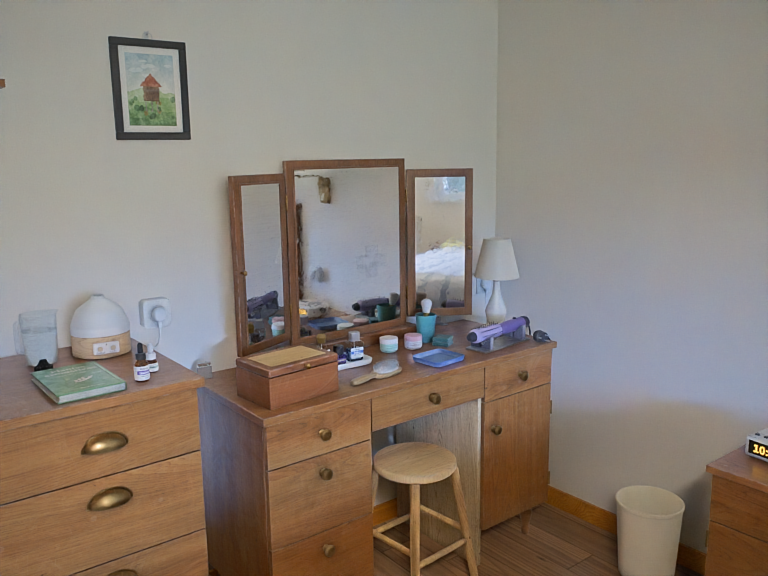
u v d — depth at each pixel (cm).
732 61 217.5
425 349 250.7
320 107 242.2
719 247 227.8
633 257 252.5
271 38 227.7
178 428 169.3
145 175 208.8
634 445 261.7
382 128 259.4
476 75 284.5
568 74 264.5
